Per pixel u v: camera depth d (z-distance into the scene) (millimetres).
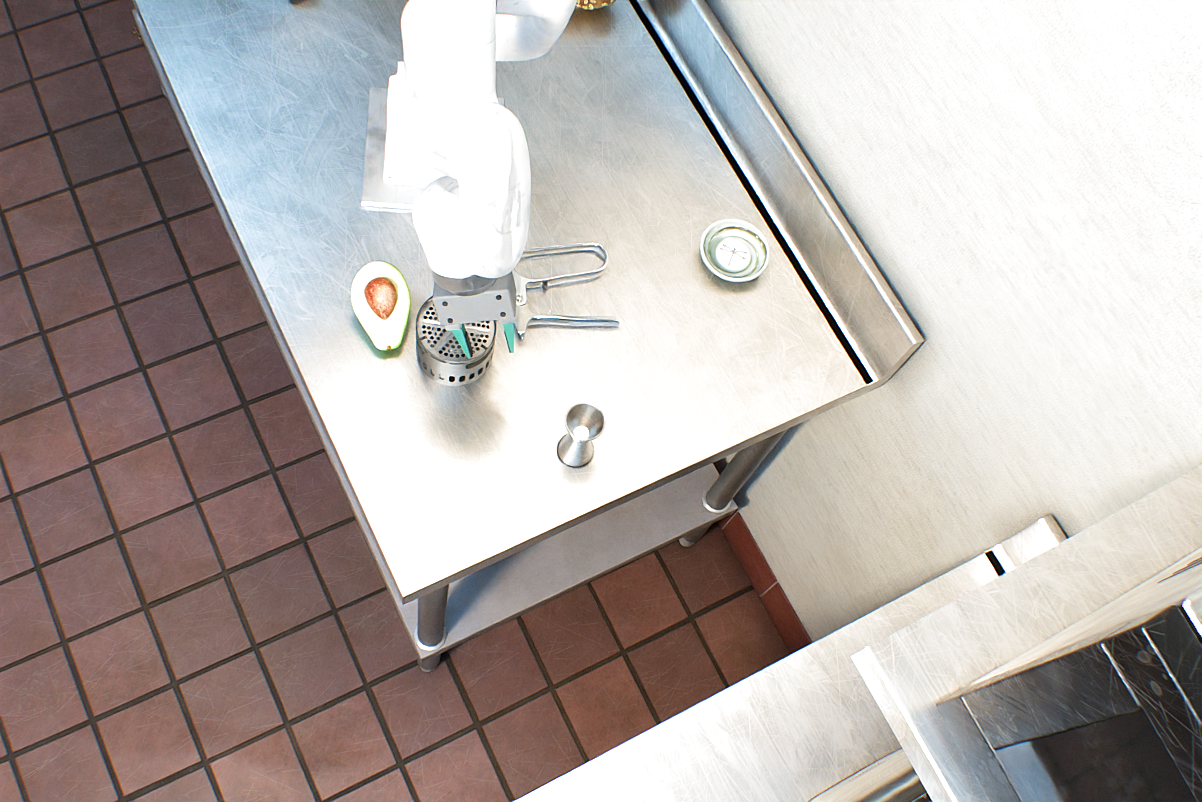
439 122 1097
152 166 2489
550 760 2134
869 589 1870
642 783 1270
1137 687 658
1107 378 1199
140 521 2193
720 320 1533
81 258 2383
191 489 2234
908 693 910
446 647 1931
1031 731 780
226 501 2232
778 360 1522
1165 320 1097
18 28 2578
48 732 2024
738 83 1575
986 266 1306
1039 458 1351
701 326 1525
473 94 1091
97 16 2620
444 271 1203
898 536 1719
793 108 1536
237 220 1486
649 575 2298
